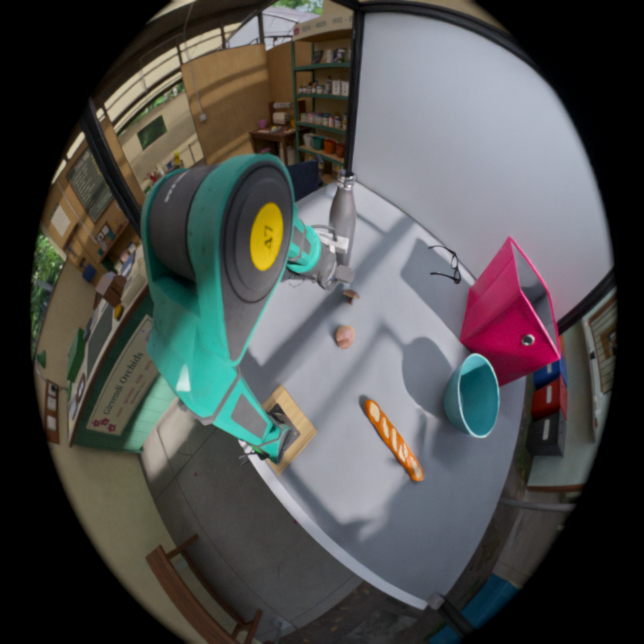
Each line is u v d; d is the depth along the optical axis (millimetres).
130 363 603
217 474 952
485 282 424
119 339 502
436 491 297
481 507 238
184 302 66
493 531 532
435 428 370
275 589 556
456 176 447
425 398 406
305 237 174
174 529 623
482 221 451
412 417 388
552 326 203
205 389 76
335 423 389
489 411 292
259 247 68
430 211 635
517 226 323
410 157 554
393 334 484
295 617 412
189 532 660
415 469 314
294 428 368
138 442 798
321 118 1409
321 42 833
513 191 278
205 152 1688
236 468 995
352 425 387
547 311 237
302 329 488
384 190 764
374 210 731
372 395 416
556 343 173
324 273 294
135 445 766
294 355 457
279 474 326
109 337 440
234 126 1763
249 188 51
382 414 374
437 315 511
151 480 770
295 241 158
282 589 563
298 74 1303
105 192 663
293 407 392
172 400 1079
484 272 458
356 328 491
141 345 654
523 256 301
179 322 65
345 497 314
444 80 239
